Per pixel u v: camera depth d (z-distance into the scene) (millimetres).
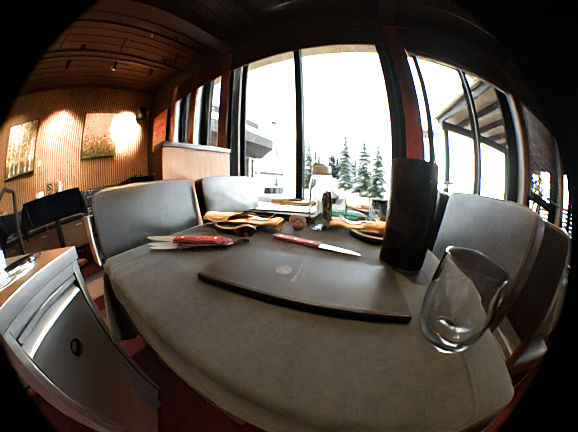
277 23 887
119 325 267
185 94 1721
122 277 218
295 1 443
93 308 254
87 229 856
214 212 564
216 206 772
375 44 668
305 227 536
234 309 185
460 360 64
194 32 744
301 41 934
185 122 2107
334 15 624
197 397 493
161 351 186
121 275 224
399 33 462
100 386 138
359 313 159
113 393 166
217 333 148
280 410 77
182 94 1744
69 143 938
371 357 112
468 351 66
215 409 451
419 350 101
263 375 106
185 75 1616
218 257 322
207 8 502
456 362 65
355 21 587
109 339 276
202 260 307
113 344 285
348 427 56
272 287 210
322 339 142
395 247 252
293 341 142
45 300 88
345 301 178
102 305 719
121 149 1924
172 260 300
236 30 993
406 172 210
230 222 554
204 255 329
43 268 99
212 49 1303
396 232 248
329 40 830
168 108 1893
